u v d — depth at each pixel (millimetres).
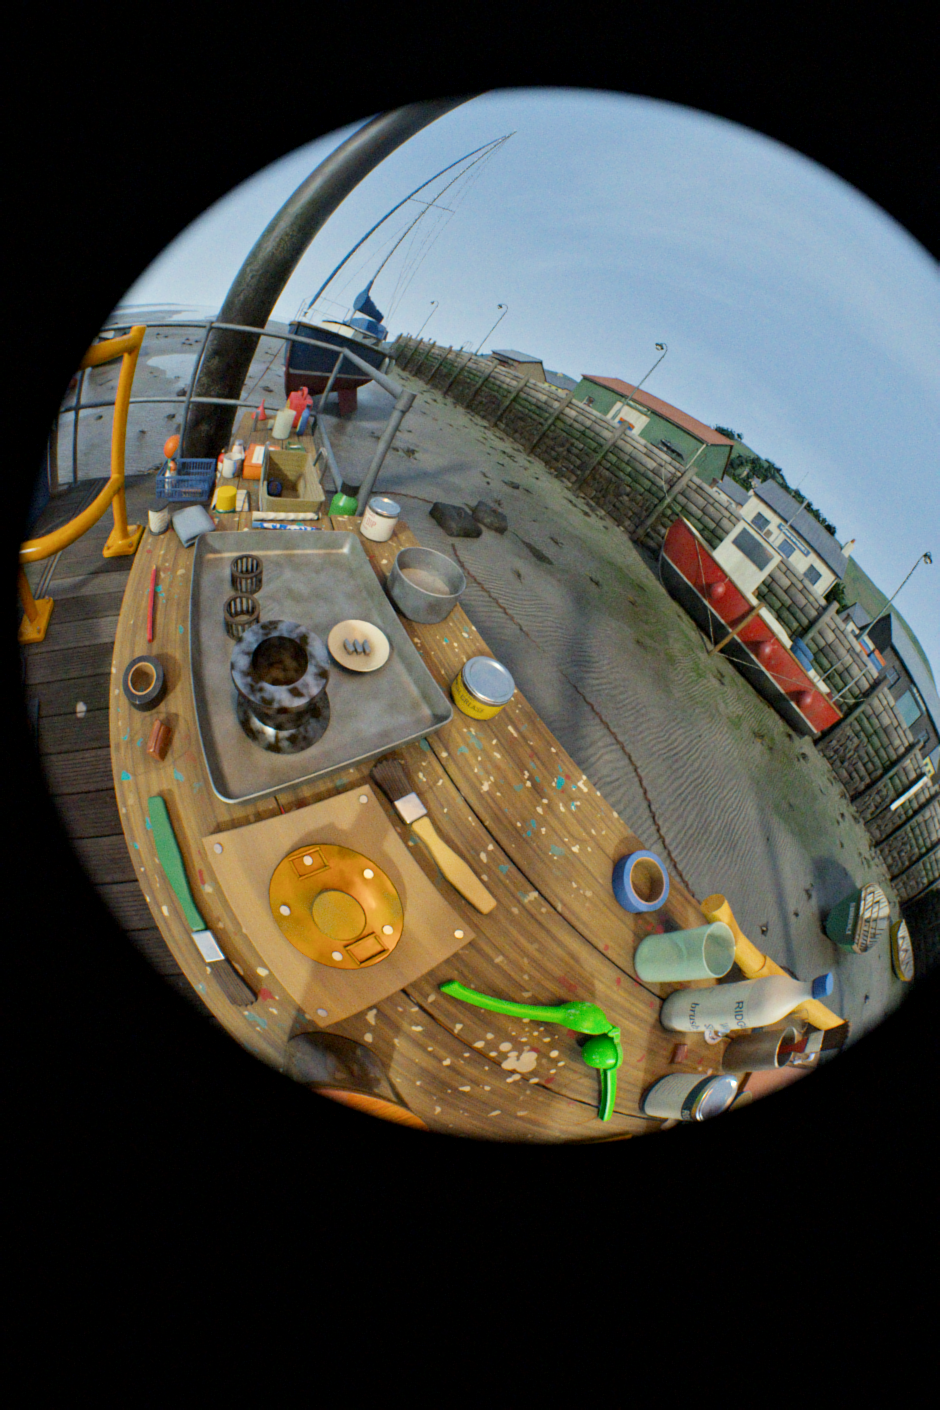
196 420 874
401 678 407
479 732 426
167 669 171
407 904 190
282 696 203
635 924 287
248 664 195
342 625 383
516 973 181
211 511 574
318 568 438
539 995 163
